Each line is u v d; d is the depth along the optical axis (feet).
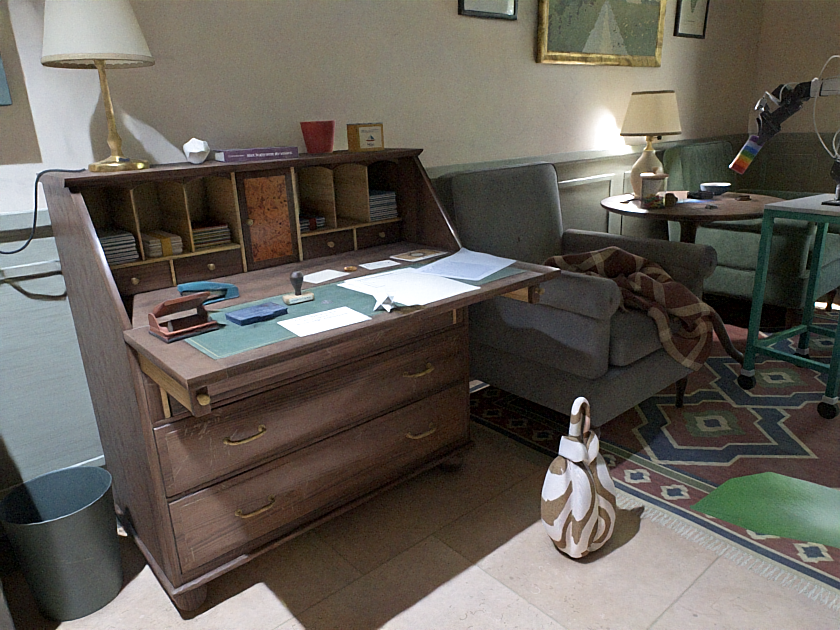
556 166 9.536
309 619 4.915
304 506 5.466
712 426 7.579
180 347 3.792
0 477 5.405
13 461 5.446
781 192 11.707
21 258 5.164
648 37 10.313
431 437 6.368
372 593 5.158
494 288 4.804
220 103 5.972
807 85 7.653
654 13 10.266
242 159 5.442
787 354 7.935
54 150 5.156
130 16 4.611
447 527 5.948
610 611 4.869
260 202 5.598
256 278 5.417
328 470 5.559
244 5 5.926
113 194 5.250
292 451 5.277
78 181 4.376
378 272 5.447
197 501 4.766
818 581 5.058
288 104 6.433
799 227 9.588
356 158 5.872
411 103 7.469
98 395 5.352
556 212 8.698
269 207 5.666
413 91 7.451
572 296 6.223
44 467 5.623
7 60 4.824
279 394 5.054
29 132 5.016
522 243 8.274
